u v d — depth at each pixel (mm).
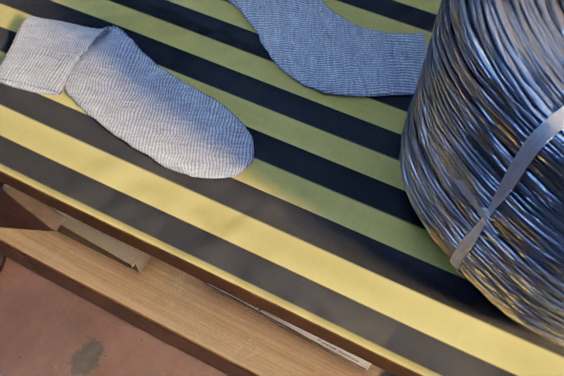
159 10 401
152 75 365
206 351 875
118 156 337
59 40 375
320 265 301
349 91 358
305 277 297
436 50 228
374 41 381
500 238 232
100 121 347
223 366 910
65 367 1191
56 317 1248
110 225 317
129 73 364
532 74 188
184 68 373
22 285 1286
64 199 321
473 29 207
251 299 304
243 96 361
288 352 853
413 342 280
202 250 305
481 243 245
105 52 366
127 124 345
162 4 404
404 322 285
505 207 217
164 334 928
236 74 370
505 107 193
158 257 322
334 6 403
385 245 307
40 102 358
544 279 223
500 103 194
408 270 299
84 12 400
